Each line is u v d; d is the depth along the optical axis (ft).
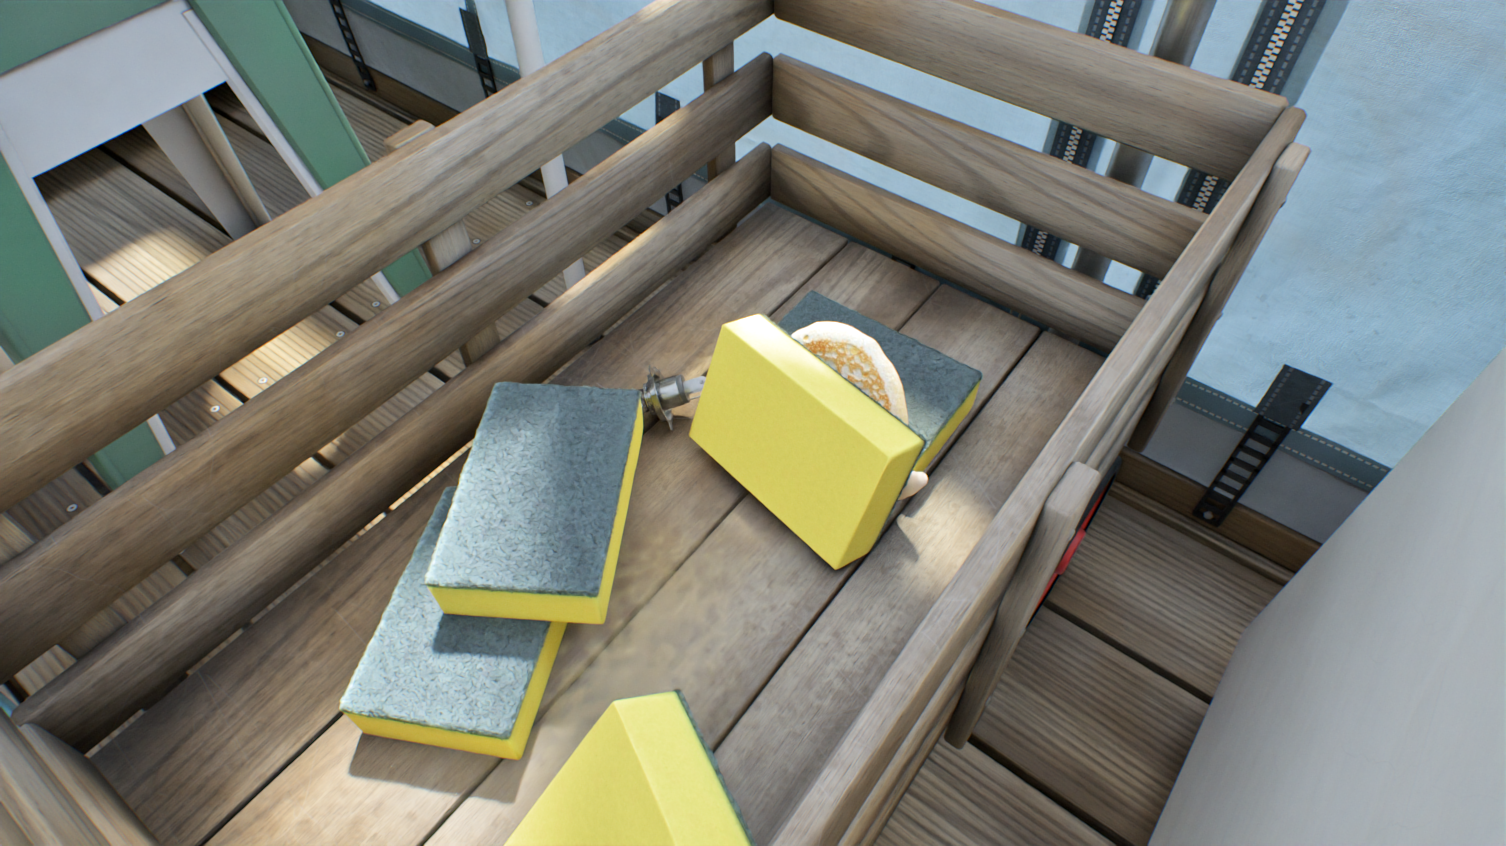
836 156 2.772
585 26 3.148
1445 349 2.034
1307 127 1.917
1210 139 1.801
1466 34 1.661
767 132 2.895
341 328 3.389
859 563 1.953
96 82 2.132
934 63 2.074
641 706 1.281
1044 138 2.296
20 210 2.084
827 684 1.756
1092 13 2.026
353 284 1.630
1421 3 1.675
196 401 3.160
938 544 1.957
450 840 1.581
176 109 3.233
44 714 1.544
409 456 1.964
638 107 3.210
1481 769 0.795
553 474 1.775
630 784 1.215
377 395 1.804
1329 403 2.278
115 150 4.117
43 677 2.522
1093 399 1.228
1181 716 2.437
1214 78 1.746
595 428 1.850
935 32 2.025
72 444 1.362
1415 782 0.902
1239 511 2.691
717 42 2.151
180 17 2.227
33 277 2.155
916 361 2.138
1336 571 1.682
